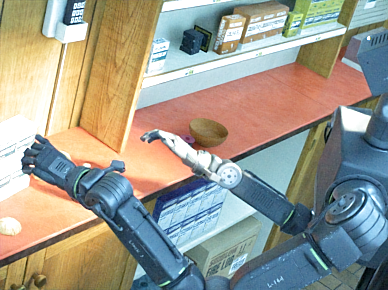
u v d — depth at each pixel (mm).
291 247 1354
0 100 1822
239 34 2264
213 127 2255
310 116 2603
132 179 1953
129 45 1928
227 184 1822
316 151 2841
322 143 2849
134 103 1977
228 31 2209
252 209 2740
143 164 2033
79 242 1813
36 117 1963
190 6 1951
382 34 1450
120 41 1945
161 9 1859
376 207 1337
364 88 2986
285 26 2535
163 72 2020
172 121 2297
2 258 1562
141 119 2256
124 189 1353
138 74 1932
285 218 1858
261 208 1852
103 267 1982
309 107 2669
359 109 1707
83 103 2092
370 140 1484
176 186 2019
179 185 2030
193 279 1365
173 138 1795
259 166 2903
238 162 2962
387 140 1471
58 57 1911
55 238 1682
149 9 1857
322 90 2845
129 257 2060
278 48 2482
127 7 1901
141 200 1906
